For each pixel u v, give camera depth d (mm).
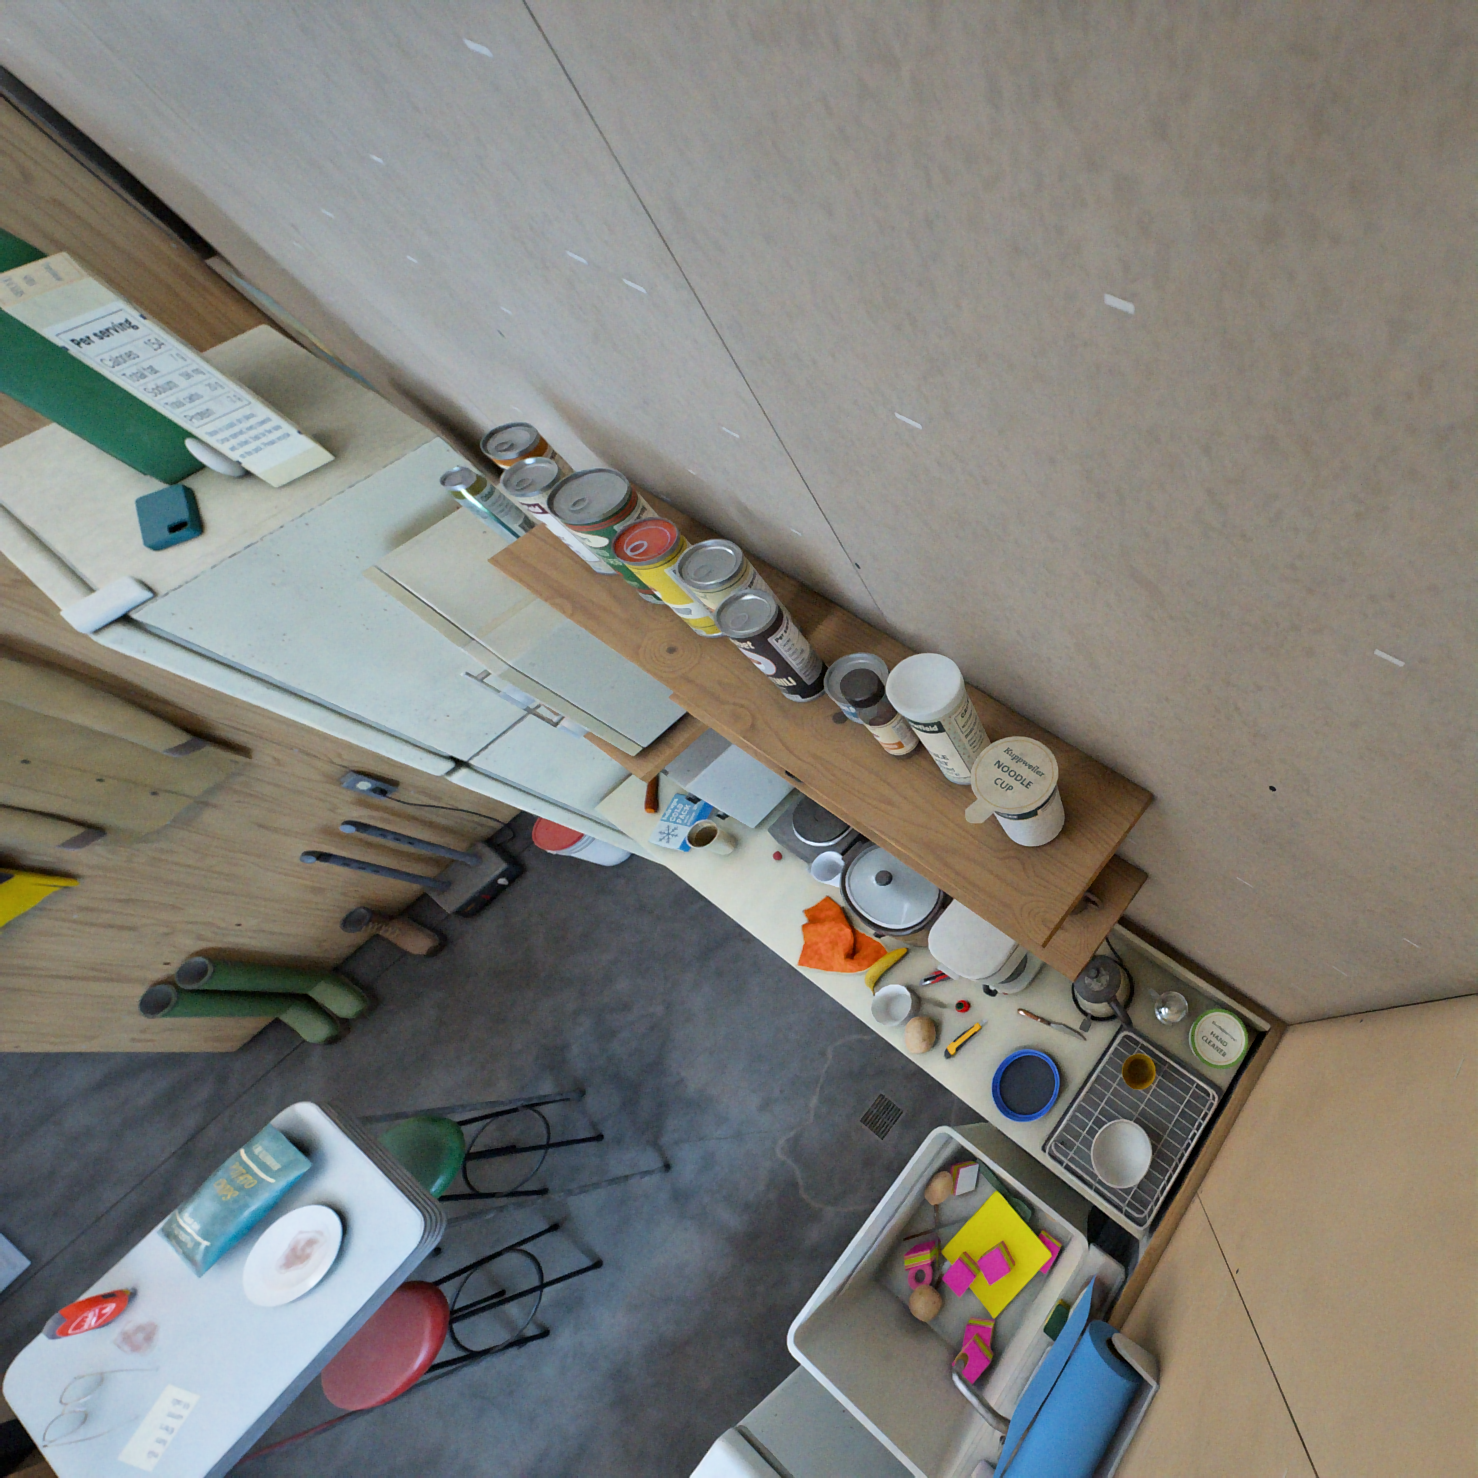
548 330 553
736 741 991
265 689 967
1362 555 254
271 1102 2059
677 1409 1752
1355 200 166
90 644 1460
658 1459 1709
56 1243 1898
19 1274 1866
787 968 2249
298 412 996
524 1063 2113
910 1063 2123
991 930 1061
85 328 745
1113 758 605
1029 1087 1250
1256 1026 1252
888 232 260
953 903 1080
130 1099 2059
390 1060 2114
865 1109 2064
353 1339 1440
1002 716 655
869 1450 1250
